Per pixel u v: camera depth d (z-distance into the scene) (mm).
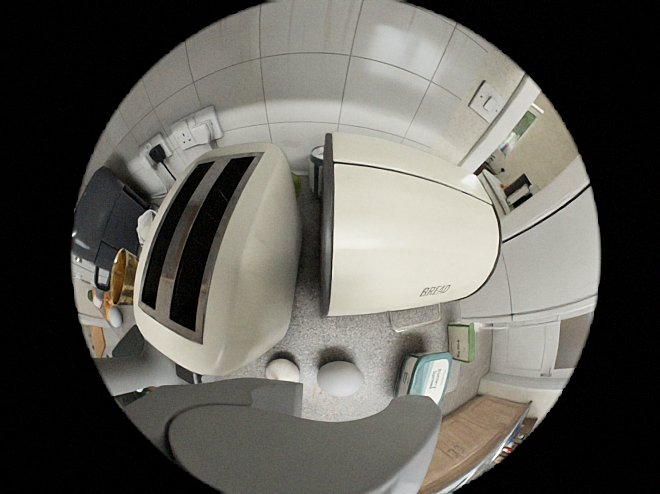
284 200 142
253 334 96
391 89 149
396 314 272
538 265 368
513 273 577
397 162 159
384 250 150
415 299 201
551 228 252
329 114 213
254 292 98
